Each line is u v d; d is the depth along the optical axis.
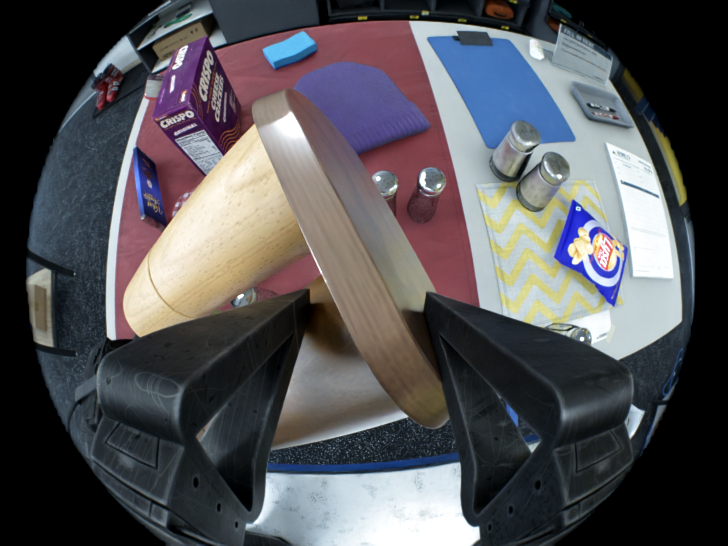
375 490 0.411
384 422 0.116
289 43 0.564
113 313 0.497
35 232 1.403
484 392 0.082
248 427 0.073
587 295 0.474
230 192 0.128
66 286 1.290
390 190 0.399
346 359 0.102
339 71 0.548
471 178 0.521
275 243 0.137
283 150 0.108
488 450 0.068
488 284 0.487
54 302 1.071
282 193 0.123
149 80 0.552
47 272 1.082
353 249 0.098
